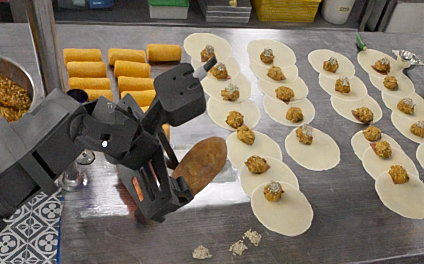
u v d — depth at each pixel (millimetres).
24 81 916
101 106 421
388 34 1484
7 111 856
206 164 536
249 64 1236
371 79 1297
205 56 1196
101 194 876
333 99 1204
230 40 1293
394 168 1045
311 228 917
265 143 1049
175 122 430
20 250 767
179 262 813
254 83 1187
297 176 1002
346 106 1195
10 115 856
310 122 1128
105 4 2370
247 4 2583
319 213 946
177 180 496
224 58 1229
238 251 841
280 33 1366
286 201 947
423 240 951
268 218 912
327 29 2735
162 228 852
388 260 912
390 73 1333
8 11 2401
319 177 1012
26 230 793
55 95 387
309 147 1068
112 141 412
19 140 364
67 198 856
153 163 487
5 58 911
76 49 1088
